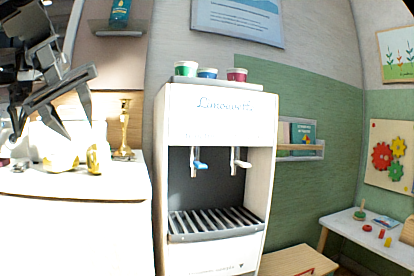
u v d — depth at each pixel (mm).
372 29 1008
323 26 1045
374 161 1112
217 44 878
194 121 549
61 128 338
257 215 691
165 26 807
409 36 707
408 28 692
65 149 453
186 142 549
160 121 587
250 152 750
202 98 548
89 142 470
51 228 327
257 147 707
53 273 331
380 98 1066
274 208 1052
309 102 1048
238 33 884
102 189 341
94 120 517
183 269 587
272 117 611
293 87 1009
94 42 713
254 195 716
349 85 1145
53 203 327
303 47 1009
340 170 1183
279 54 969
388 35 875
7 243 293
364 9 1016
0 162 351
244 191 784
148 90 822
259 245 654
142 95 807
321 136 1097
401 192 884
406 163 865
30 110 287
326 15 1049
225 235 593
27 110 284
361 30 1110
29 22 189
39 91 298
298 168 1069
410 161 835
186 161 710
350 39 1131
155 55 812
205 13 831
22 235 307
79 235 346
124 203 366
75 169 434
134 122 810
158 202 639
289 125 1009
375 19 951
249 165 595
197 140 556
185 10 820
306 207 1123
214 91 555
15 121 326
